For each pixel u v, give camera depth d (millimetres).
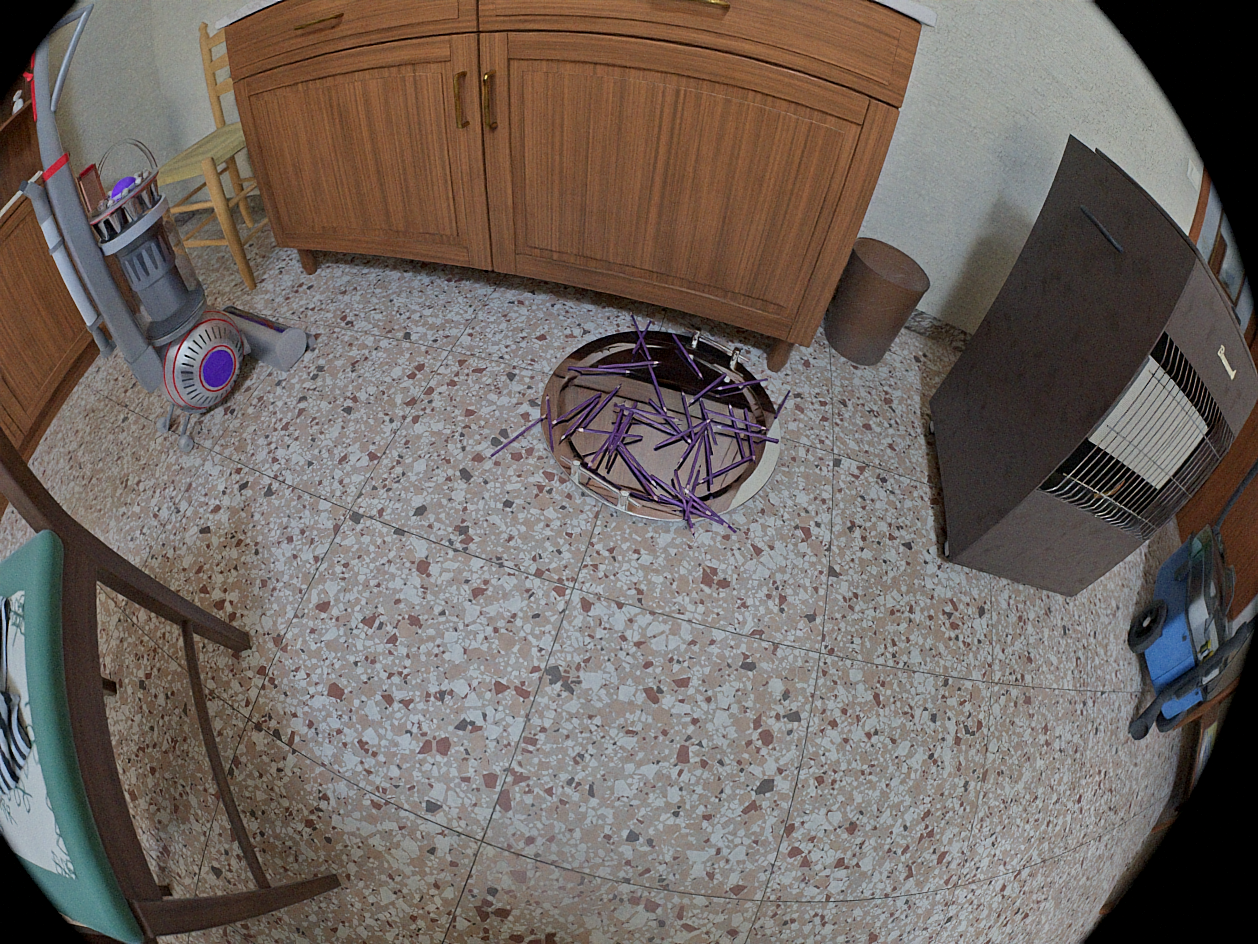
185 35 772
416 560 756
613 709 644
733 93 567
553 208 824
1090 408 401
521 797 568
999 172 709
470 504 817
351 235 987
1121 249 295
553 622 713
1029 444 546
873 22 379
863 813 538
